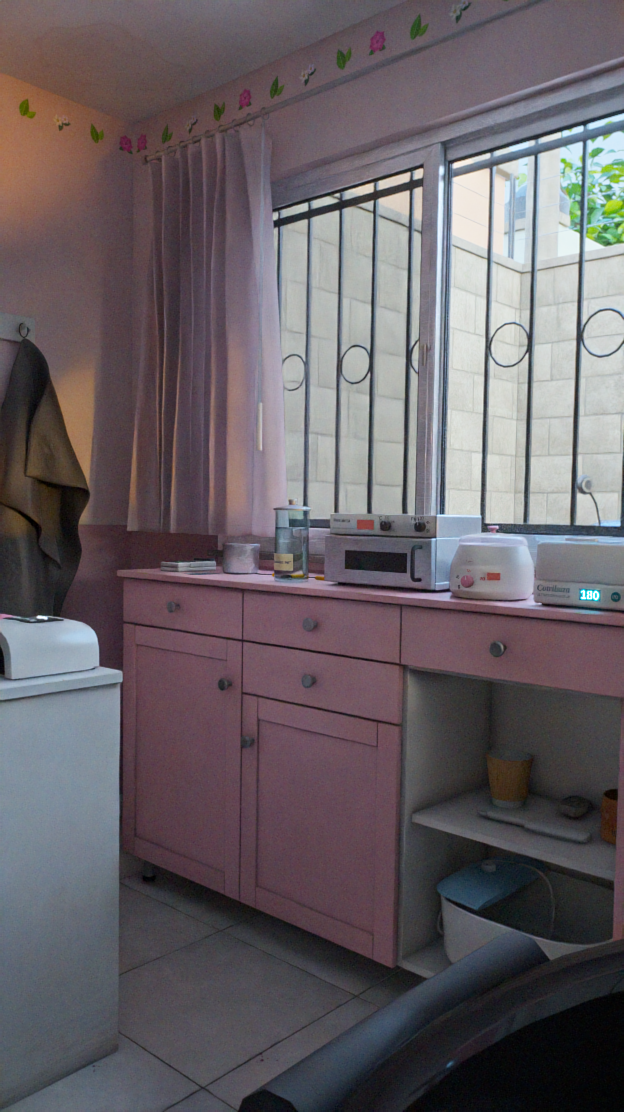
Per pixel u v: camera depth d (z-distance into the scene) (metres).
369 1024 0.323
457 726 2.085
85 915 1.729
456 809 1.997
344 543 2.133
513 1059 0.331
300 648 2.119
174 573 2.474
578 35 2.001
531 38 2.077
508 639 1.745
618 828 1.628
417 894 2.001
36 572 2.747
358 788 2.021
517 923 2.111
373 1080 0.290
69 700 1.678
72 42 2.539
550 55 2.047
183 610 2.400
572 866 1.715
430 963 1.955
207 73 2.706
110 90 2.826
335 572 2.155
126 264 3.086
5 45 2.561
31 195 2.814
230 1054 1.798
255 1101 0.277
